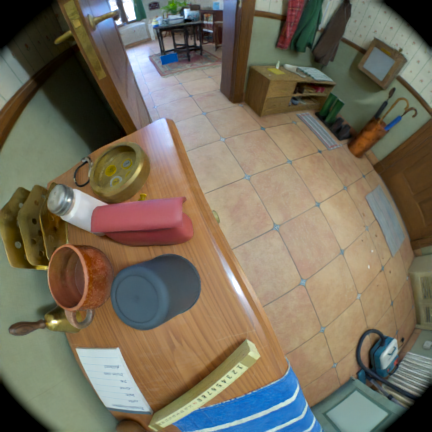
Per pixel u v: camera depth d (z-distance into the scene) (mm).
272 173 1180
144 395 137
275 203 1101
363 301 849
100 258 171
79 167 261
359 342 717
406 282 849
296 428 100
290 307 878
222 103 1465
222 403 136
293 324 839
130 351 165
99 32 171
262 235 1030
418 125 542
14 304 102
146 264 125
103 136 789
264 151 1249
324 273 941
